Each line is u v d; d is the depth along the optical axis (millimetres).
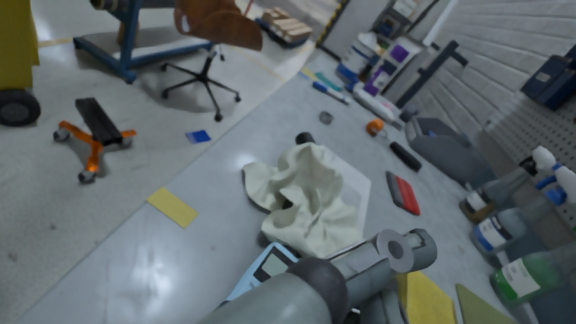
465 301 389
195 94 1973
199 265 230
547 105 709
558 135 667
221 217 278
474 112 1141
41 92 1254
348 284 75
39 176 982
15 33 840
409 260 91
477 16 1744
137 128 1442
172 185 274
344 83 947
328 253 312
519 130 814
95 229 971
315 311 62
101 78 1564
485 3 1740
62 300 161
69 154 1119
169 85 1883
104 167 1171
